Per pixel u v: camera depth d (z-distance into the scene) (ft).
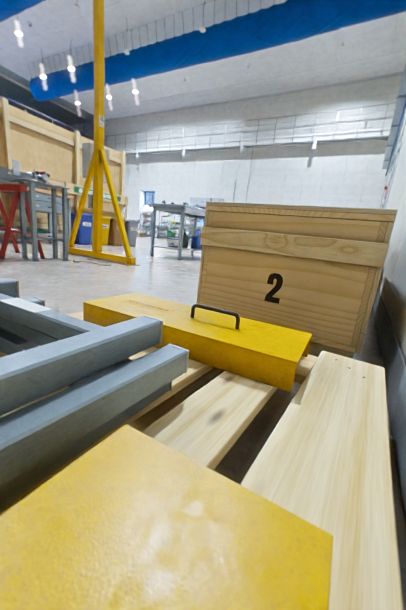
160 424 1.247
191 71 51.746
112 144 76.643
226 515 0.661
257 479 1.012
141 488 0.706
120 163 22.081
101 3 9.362
